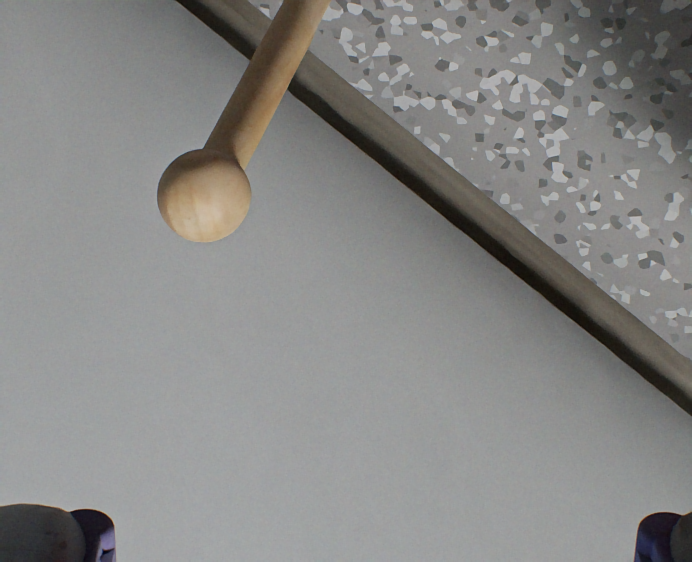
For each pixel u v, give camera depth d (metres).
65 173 0.287
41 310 0.266
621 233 0.340
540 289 0.362
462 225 0.357
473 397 0.321
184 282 0.290
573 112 0.326
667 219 0.335
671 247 0.339
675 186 0.330
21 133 0.286
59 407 0.258
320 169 0.331
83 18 0.312
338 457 0.289
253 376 0.287
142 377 0.272
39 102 0.293
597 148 0.330
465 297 0.337
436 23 0.322
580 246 0.344
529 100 0.327
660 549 0.118
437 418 0.311
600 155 0.330
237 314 0.294
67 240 0.278
